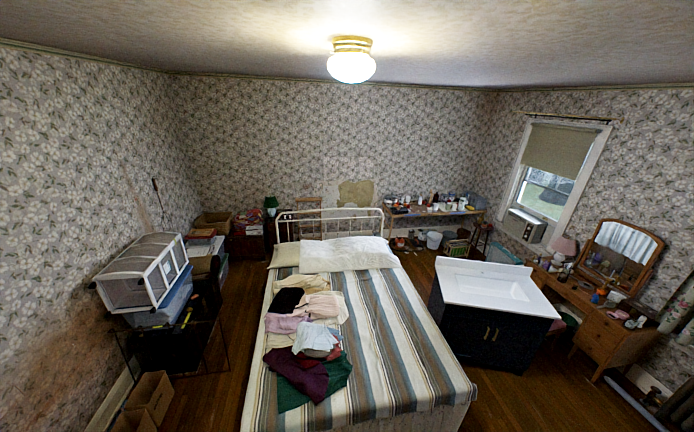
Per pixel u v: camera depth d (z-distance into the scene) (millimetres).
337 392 1679
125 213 2296
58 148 1693
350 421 1612
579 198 2879
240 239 3783
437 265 2666
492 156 4213
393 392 1696
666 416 2199
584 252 2804
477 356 2434
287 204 4218
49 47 1660
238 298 3265
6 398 1351
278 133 3712
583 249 2796
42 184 1581
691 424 1957
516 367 2412
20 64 1484
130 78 2437
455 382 1775
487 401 2252
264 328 2116
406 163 4296
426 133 4132
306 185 4136
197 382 2300
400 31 932
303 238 4264
